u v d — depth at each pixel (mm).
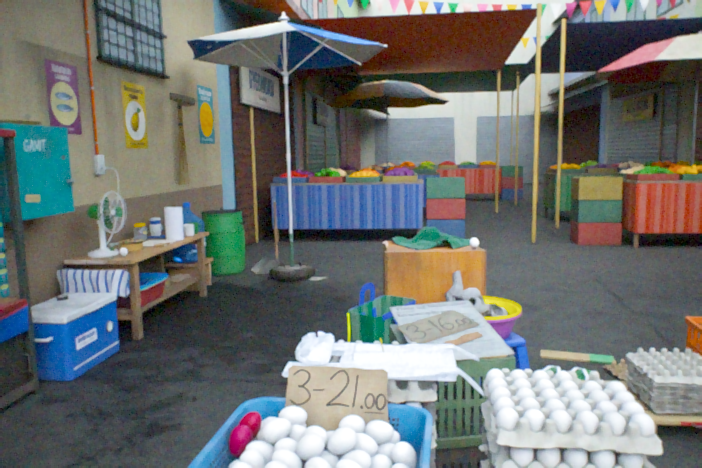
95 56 3631
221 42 4542
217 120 5801
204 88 5452
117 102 3893
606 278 4714
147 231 4316
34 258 3056
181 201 4928
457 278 2434
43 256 3128
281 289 4531
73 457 2029
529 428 1020
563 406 1071
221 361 2956
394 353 1288
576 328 3400
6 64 2852
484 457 1587
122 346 3221
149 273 3770
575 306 3882
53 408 2432
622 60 6518
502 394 1127
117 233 3890
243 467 958
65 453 2057
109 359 3016
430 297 2666
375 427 1083
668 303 3915
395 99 10979
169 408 2412
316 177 6840
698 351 2633
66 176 2975
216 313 3868
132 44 4065
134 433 2198
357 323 2336
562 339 3206
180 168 4755
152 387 2636
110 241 3802
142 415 2351
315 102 10806
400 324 1715
